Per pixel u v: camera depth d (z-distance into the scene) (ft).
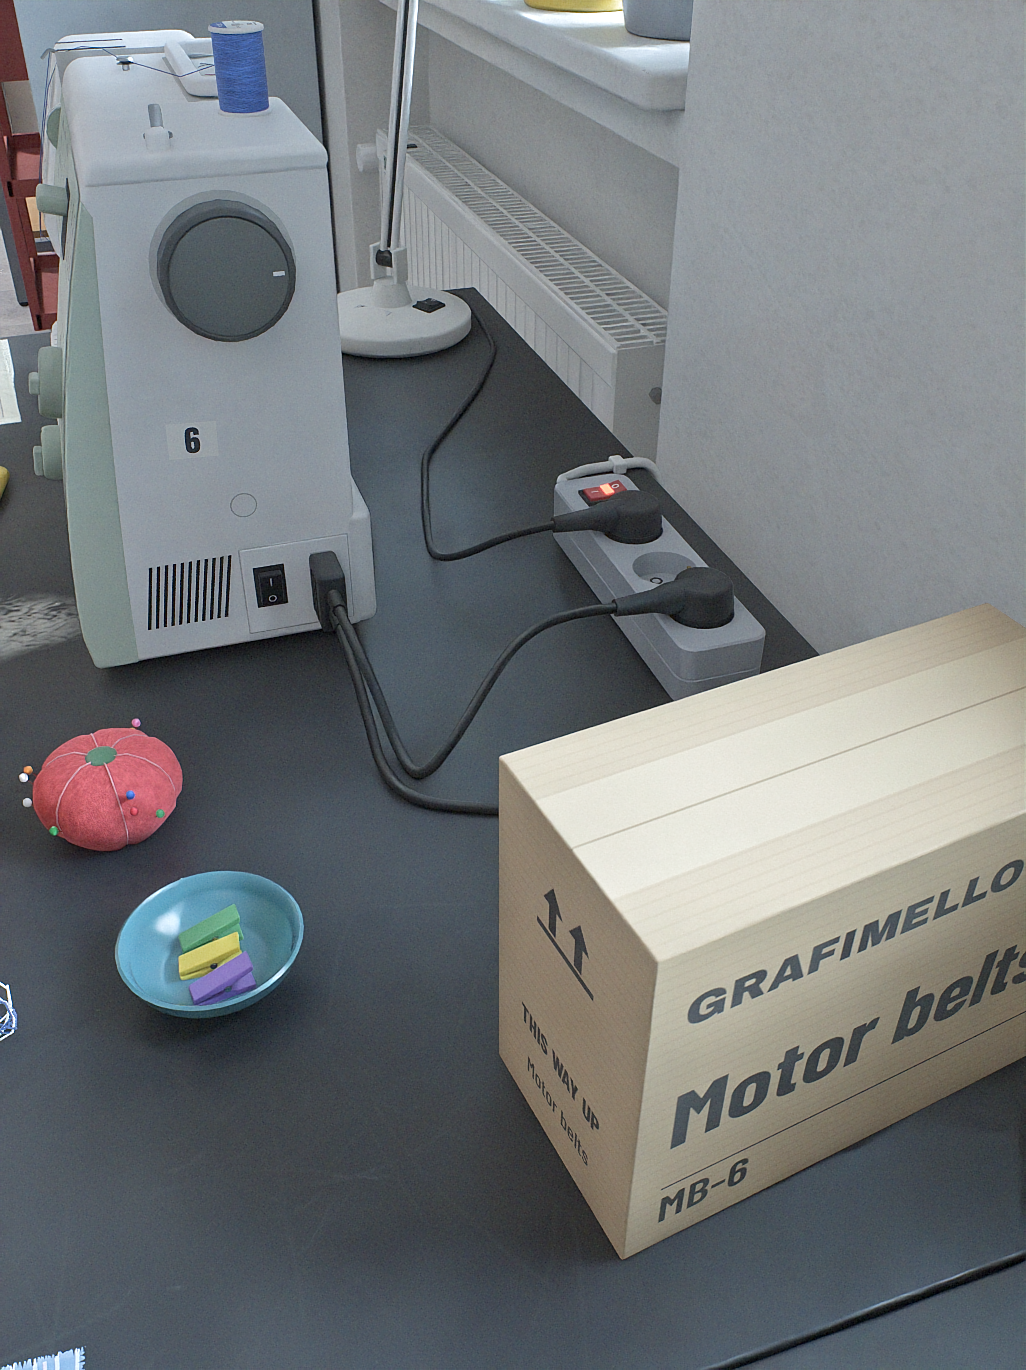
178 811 2.045
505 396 3.447
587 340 3.858
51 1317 1.364
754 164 2.573
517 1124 1.571
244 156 1.891
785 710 1.417
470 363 3.642
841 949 1.258
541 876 1.323
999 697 1.440
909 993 1.386
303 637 2.465
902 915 1.278
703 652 2.212
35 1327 1.355
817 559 2.632
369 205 6.576
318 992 1.741
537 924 1.376
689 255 2.933
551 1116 1.517
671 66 2.798
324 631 2.483
